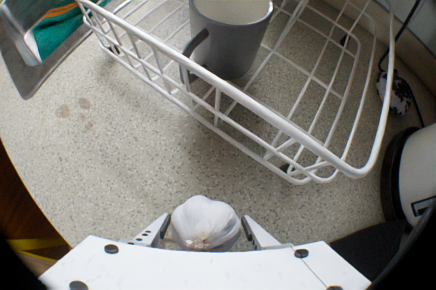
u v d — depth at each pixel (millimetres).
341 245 185
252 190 231
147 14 306
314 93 287
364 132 265
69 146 238
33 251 775
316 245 71
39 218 892
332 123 269
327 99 284
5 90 265
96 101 267
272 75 296
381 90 279
